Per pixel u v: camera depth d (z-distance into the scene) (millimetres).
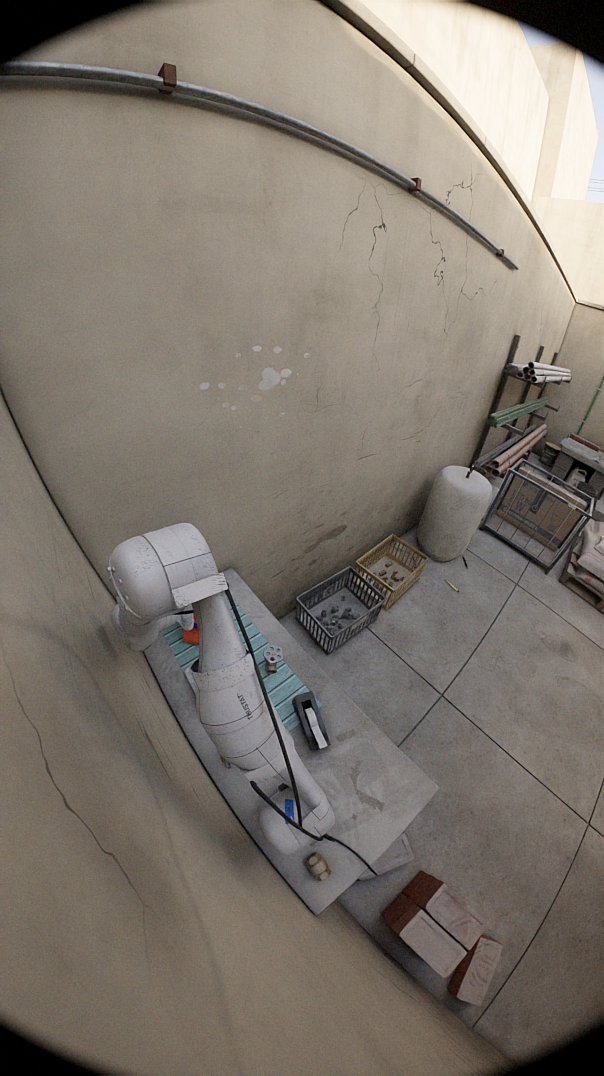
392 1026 146
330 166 434
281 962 166
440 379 1329
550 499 1920
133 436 613
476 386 1662
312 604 1698
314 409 936
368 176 492
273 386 785
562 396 3113
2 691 142
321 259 609
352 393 1002
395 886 725
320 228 546
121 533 730
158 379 574
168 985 70
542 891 606
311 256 589
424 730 1205
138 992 55
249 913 218
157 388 585
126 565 250
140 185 298
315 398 910
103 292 393
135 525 748
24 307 319
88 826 136
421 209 641
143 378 551
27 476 419
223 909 187
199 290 503
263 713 311
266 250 521
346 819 538
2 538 246
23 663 188
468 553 2104
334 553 1623
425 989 402
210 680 296
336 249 610
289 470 1031
